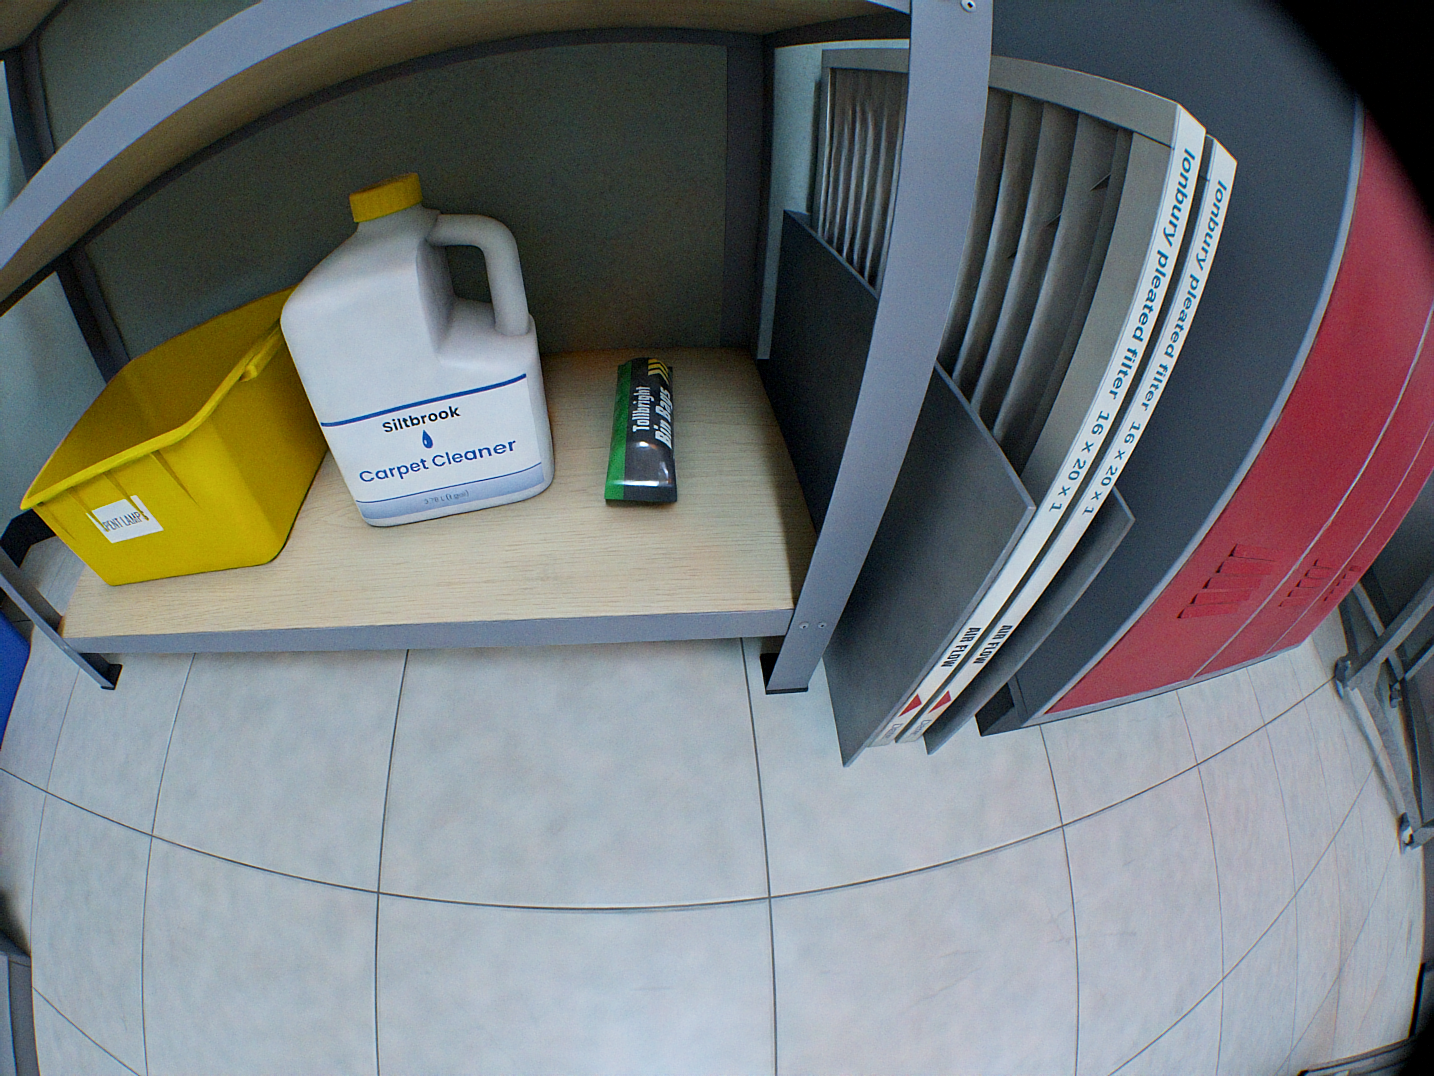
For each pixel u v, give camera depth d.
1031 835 0.372
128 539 0.364
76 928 0.303
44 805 0.385
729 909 0.374
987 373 0.231
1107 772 0.389
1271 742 0.337
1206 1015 0.175
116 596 0.421
